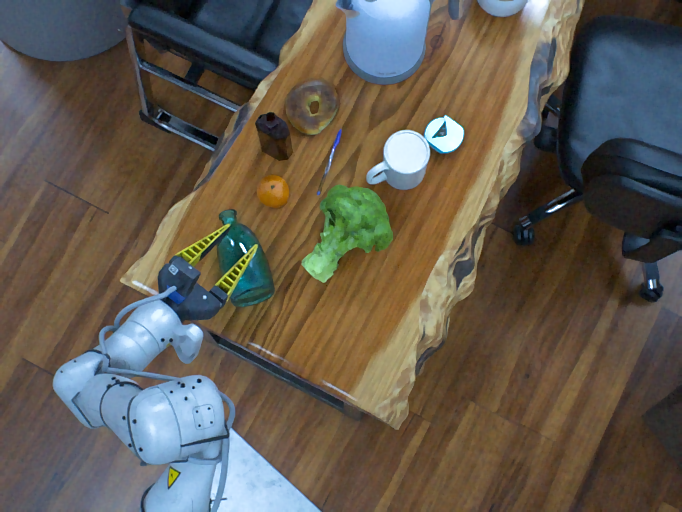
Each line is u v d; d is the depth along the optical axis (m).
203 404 1.244
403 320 1.858
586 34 2.332
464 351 2.615
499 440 2.564
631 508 2.527
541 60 1.978
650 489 2.537
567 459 2.554
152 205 2.702
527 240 2.635
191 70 2.377
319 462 2.551
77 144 2.740
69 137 2.745
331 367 1.838
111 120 2.756
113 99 2.770
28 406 2.581
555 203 2.584
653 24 2.352
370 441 2.563
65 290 2.649
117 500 2.529
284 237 1.893
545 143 2.387
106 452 2.555
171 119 2.733
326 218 1.831
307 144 1.934
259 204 1.907
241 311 1.861
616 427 2.572
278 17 2.270
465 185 1.916
